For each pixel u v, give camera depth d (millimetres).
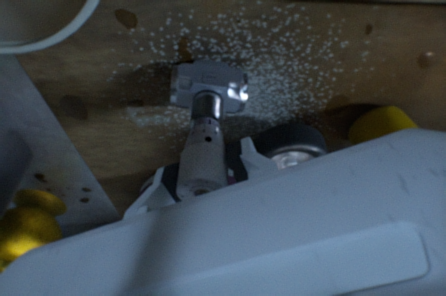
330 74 218
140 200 154
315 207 95
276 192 107
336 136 267
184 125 260
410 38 196
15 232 463
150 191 158
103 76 223
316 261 83
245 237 97
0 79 350
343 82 223
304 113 247
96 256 119
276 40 199
